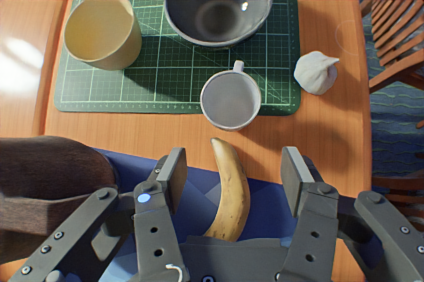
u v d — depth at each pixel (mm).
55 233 74
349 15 287
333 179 271
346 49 284
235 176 252
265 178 280
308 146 278
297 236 63
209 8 294
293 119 283
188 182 286
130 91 306
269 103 285
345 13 288
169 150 296
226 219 245
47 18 340
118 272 285
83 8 259
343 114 277
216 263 64
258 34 295
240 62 233
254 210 274
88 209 85
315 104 282
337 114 277
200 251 68
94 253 80
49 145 200
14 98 332
